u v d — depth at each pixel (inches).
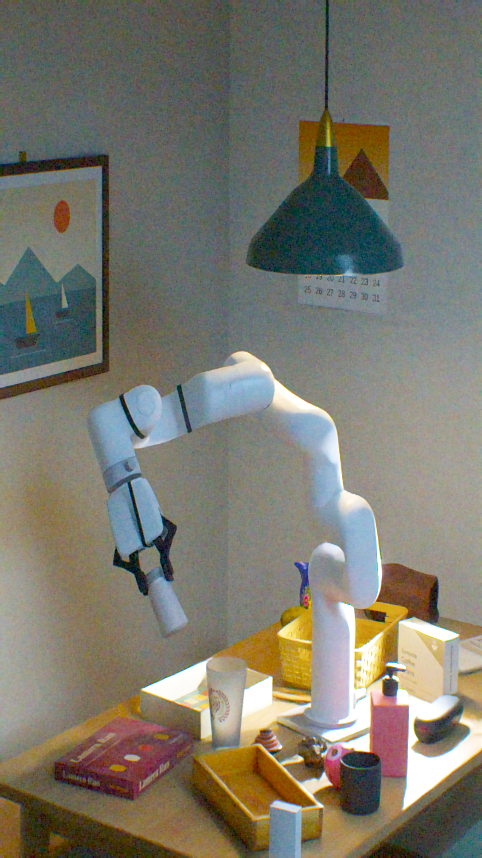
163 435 135.54
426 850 186.39
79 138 168.92
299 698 150.65
